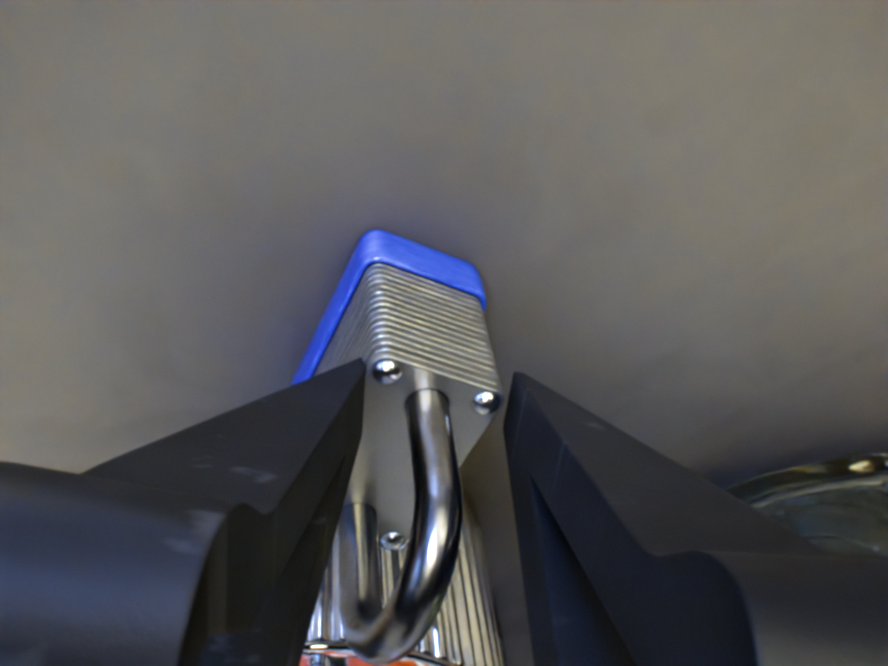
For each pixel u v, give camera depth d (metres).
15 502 0.056
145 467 0.077
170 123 0.131
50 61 0.124
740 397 0.177
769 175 0.144
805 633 0.054
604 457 0.093
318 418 0.096
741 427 0.183
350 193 0.141
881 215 0.151
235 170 0.137
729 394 0.176
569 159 0.139
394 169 0.138
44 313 0.152
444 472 0.107
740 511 0.082
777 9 0.126
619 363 0.169
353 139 0.135
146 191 0.138
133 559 0.053
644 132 0.137
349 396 0.106
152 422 0.170
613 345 0.165
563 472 0.096
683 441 0.184
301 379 0.154
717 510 0.082
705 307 0.161
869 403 0.181
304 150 0.135
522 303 0.157
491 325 0.160
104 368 0.161
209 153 0.135
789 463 0.191
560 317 0.160
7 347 0.156
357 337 0.129
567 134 0.137
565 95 0.132
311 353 0.152
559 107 0.134
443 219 0.145
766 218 0.149
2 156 0.133
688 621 0.062
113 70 0.125
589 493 0.086
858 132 0.140
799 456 0.190
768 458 0.189
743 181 0.144
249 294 0.152
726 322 0.164
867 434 0.187
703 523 0.078
